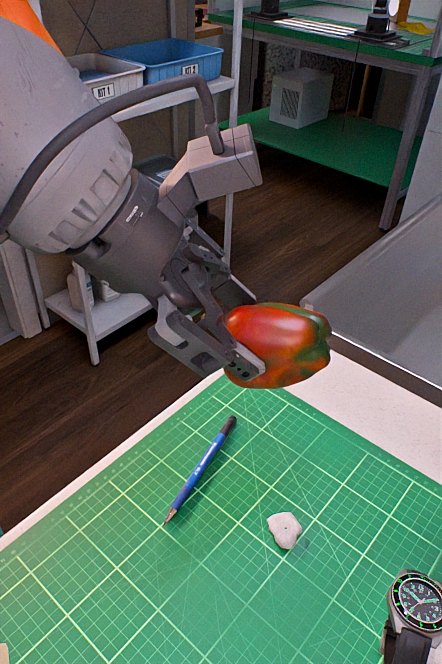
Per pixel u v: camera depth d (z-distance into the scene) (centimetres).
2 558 43.3
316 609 41.0
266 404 57.4
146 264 33.3
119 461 51.0
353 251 257.6
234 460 51.6
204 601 41.1
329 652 38.6
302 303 73.1
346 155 292.6
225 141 31.6
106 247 32.8
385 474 50.9
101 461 51.4
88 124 25.5
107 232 31.5
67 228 30.2
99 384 182.5
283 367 40.2
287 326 39.7
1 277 185.2
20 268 182.1
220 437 52.5
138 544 44.6
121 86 147.4
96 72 160.2
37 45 26.5
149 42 177.0
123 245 32.2
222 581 42.4
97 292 200.8
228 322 41.3
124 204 31.7
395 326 105.1
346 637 39.5
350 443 53.6
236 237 264.5
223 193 31.5
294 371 40.7
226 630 39.6
